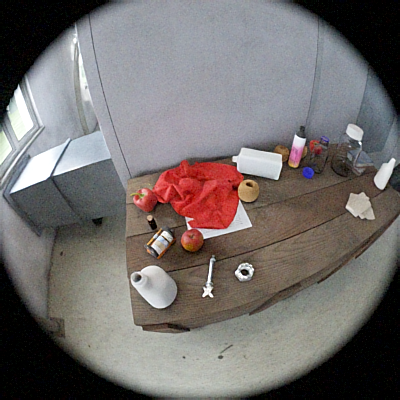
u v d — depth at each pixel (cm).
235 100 74.0
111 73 53.3
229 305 44.4
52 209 100.5
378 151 131.0
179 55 55.5
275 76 67.9
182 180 73.6
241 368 68.1
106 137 71.4
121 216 151.0
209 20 46.6
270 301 54.7
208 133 83.2
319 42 54.3
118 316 93.1
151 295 35.7
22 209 91.0
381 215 56.9
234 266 52.7
